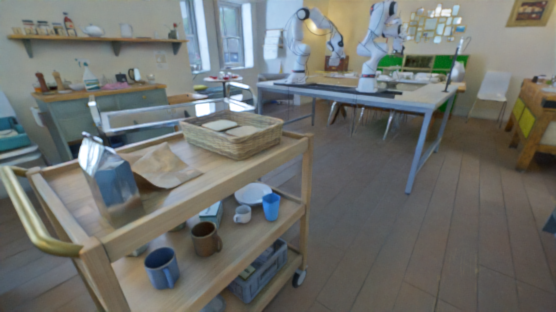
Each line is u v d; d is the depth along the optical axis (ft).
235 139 2.324
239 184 2.152
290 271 3.604
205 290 2.179
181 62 10.004
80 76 7.546
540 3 11.624
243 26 17.425
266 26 17.469
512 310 3.861
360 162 8.933
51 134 7.179
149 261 2.282
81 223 1.615
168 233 2.961
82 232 1.432
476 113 14.530
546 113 7.316
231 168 2.355
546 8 11.545
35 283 4.341
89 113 6.702
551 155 8.749
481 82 13.957
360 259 4.808
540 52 12.183
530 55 12.427
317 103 18.731
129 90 7.289
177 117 5.043
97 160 1.415
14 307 3.936
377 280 4.371
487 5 12.750
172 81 9.912
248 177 2.227
